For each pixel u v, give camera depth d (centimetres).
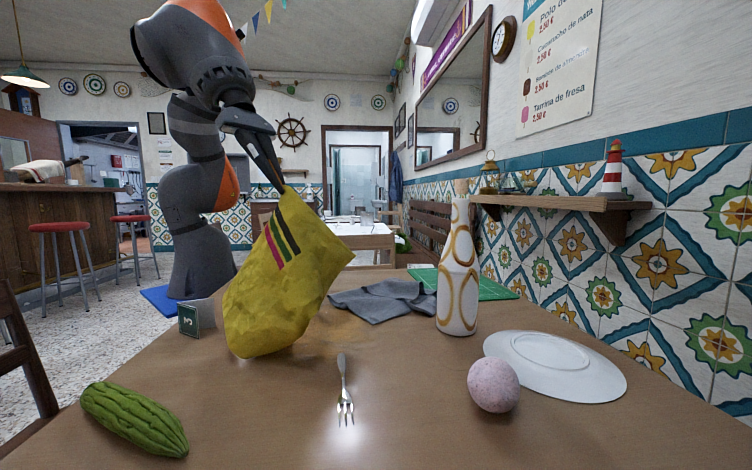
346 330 53.8
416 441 29.9
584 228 93.8
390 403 35.3
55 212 279.3
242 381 39.4
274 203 446.0
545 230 112.7
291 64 428.9
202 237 93.8
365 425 31.9
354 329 54.3
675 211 67.6
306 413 33.7
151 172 460.0
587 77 91.1
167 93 446.1
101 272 329.4
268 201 441.2
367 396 36.5
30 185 261.7
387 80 469.7
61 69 424.6
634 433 30.8
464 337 51.3
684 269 65.9
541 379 38.4
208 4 47.5
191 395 36.7
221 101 46.4
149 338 195.1
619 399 35.9
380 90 476.9
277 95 462.3
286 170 468.0
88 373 157.3
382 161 647.5
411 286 67.3
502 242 144.3
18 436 64.3
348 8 298.8
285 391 37.4
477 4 167.7
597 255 89.0
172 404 35.1
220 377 40.3
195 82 45.7
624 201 71.8
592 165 90.4
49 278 272.7
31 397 138.9
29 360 67.6
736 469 26.8
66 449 29.0
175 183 88.7
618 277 82.2
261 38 356.5
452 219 51.6
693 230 64.1
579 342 49.5
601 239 87.6
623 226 79.2
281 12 305.2
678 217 67.0
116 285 307.1
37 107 428.5
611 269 84.3
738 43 56.3
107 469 26.9
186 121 82.0
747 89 55.1
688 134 64.7
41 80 267.8
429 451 28.7
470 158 180.6
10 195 242.4
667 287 69.5
